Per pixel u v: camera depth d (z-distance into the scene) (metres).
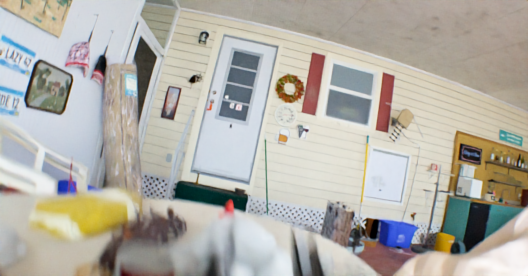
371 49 4.086
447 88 4.410
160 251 0.308
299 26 3.906
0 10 1.009
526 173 4.446
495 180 4.121
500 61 3.020
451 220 3.980
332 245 0.819
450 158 4.288
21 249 0.312
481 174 4.307
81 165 1.307
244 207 3.579
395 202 4.084
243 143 3.980
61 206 0.455
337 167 4.066
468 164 4.292
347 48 4.230
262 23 4.101
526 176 4.440
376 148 4.135
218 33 4.061
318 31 3.926
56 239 0.406
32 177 0.832
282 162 3.986
